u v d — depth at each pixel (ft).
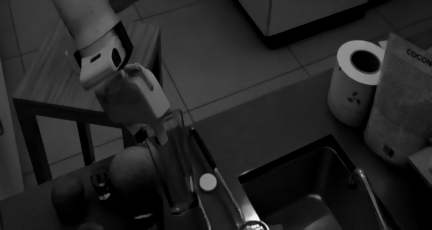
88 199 3.518
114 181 3.369
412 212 3.570
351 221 4.043
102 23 2.526
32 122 4.768
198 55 9.460
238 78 9.074
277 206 4.247
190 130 3.934
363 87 3.839
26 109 4.612
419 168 2.998
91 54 2.541
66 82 4.701
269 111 4.187
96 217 3.423
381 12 10.706
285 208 4.306
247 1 9.725
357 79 3.846
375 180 3.749
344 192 4.052
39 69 4.806
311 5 9.499
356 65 4.176
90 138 6.618
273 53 9.604
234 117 4.121
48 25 9.869
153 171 3.364
